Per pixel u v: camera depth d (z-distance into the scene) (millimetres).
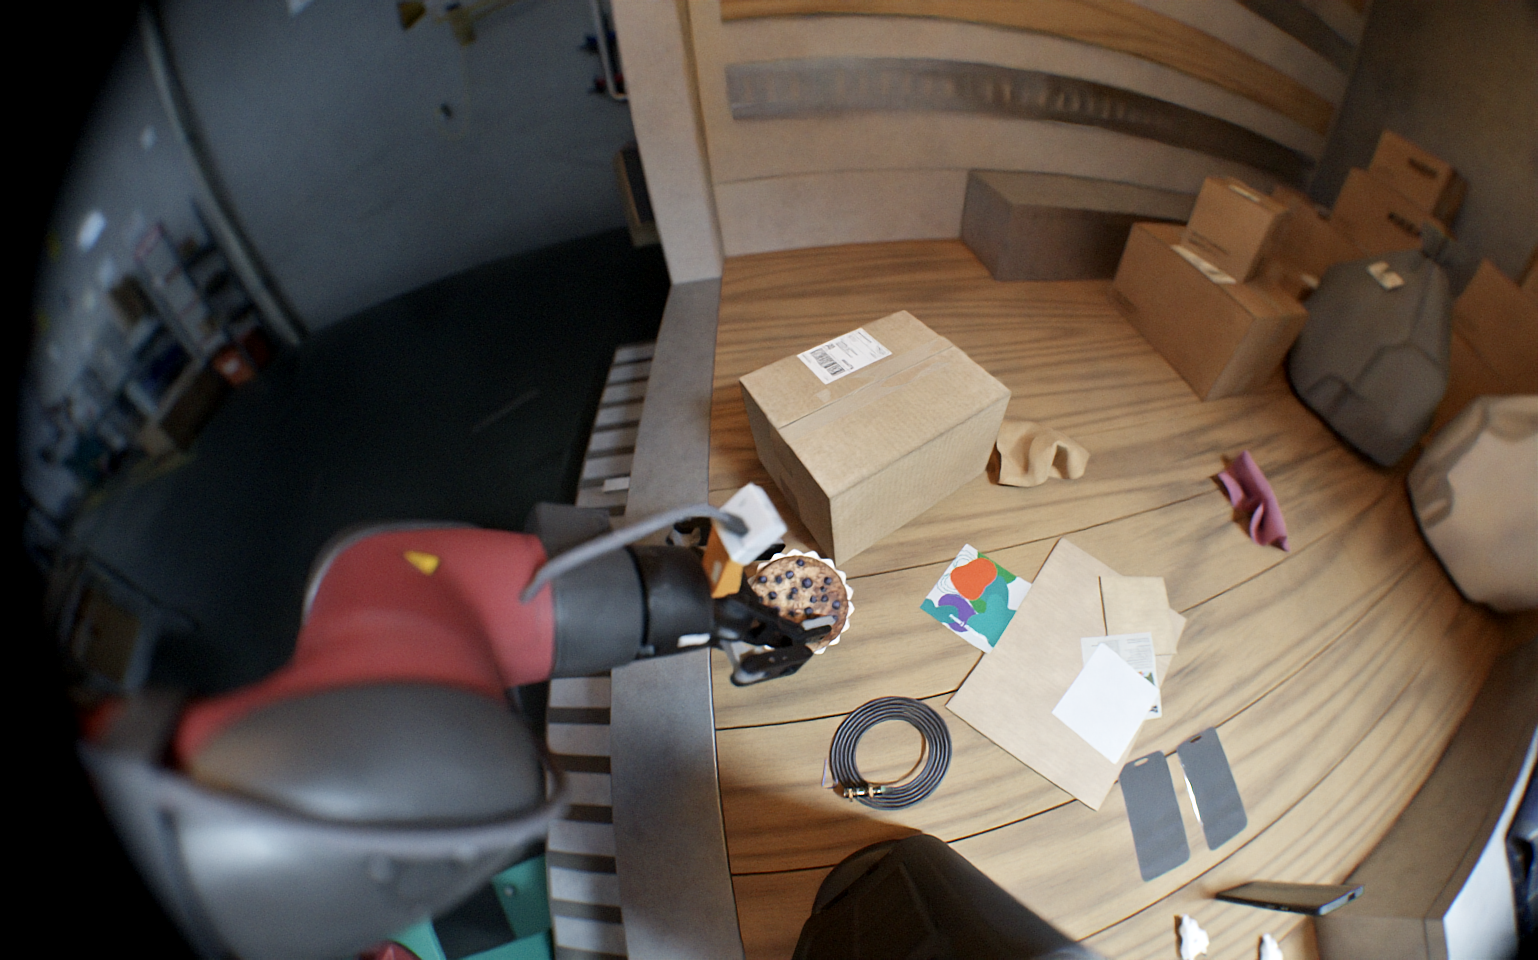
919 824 354
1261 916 205
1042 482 604
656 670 458
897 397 514
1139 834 316
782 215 1046
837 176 993
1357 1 475
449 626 109
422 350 1850
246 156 1031
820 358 559
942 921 134
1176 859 287
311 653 61
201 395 1500
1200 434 696
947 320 900
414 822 50
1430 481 473
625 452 928
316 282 2006
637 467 654
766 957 255
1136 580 517
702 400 748
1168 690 423
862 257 1082
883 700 441
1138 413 729
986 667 461
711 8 643
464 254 2421
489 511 1204
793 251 1109
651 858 316
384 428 1456
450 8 1084
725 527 245
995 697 437
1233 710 390
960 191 1068
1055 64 815
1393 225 651
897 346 576
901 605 519
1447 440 435
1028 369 802
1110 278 1051
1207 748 365
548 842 420
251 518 1045
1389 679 348
